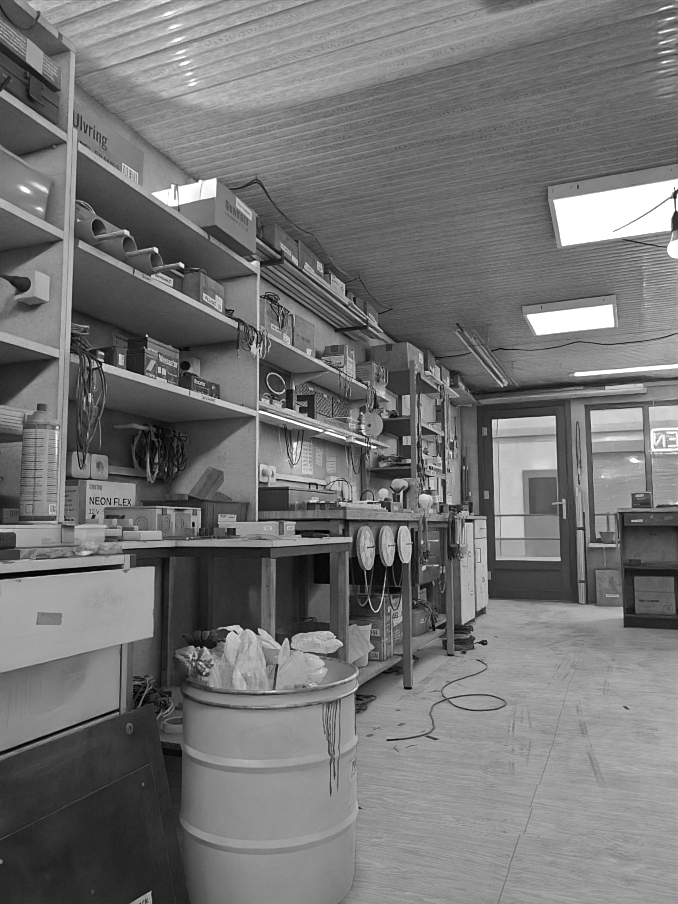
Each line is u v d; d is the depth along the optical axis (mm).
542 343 5791
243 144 2748
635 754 2473
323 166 2920
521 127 2636
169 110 2524
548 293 4533
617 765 2361
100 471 2347
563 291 4496
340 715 1534
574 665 4041
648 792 2122
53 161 1771
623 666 4006
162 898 1322
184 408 2437
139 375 1986
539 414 7653
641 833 1840
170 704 2386
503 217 3409
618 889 1559
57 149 1769
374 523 3004
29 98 1633
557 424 7570
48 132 1714
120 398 2241
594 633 5225
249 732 1448
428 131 2662
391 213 3363
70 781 1212
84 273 1964
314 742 1476
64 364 1719
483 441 7861
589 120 2593
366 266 4046
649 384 7226
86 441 1735
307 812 1454
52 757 1193
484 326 5277
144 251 1882
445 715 2991
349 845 1543
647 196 3075
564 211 3218
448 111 2534
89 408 1750
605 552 7259
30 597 1088
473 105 2498
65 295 1730
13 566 1156
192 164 2898
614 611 6541
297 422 3451
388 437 5436
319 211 3338
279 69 2298
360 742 2624
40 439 1407
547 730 2766
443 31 2127
